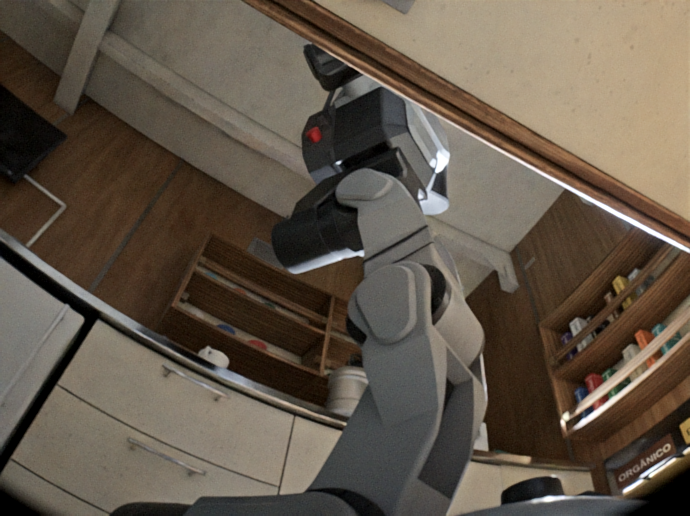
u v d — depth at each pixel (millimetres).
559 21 603
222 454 794
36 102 2317
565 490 931
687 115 610
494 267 2469
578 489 937
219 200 2506
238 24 2464
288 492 755
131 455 684
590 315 1535
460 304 581
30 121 2049
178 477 685
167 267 1916
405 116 1119
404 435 391
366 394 475
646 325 1322
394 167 1033
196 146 2622
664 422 965
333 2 624
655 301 1297
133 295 1683
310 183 2602
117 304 1599
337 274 2435
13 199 1722
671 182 632
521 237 2570
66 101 2396
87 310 983
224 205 2492
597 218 2083
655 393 1054
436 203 1296
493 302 2406
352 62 606
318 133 1196
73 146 2226
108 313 982
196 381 923
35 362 762
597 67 610
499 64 621
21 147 1880
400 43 627
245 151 2599
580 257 2018
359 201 876
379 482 340
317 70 1226
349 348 1767
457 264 2637
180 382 935
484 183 2519
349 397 1126
